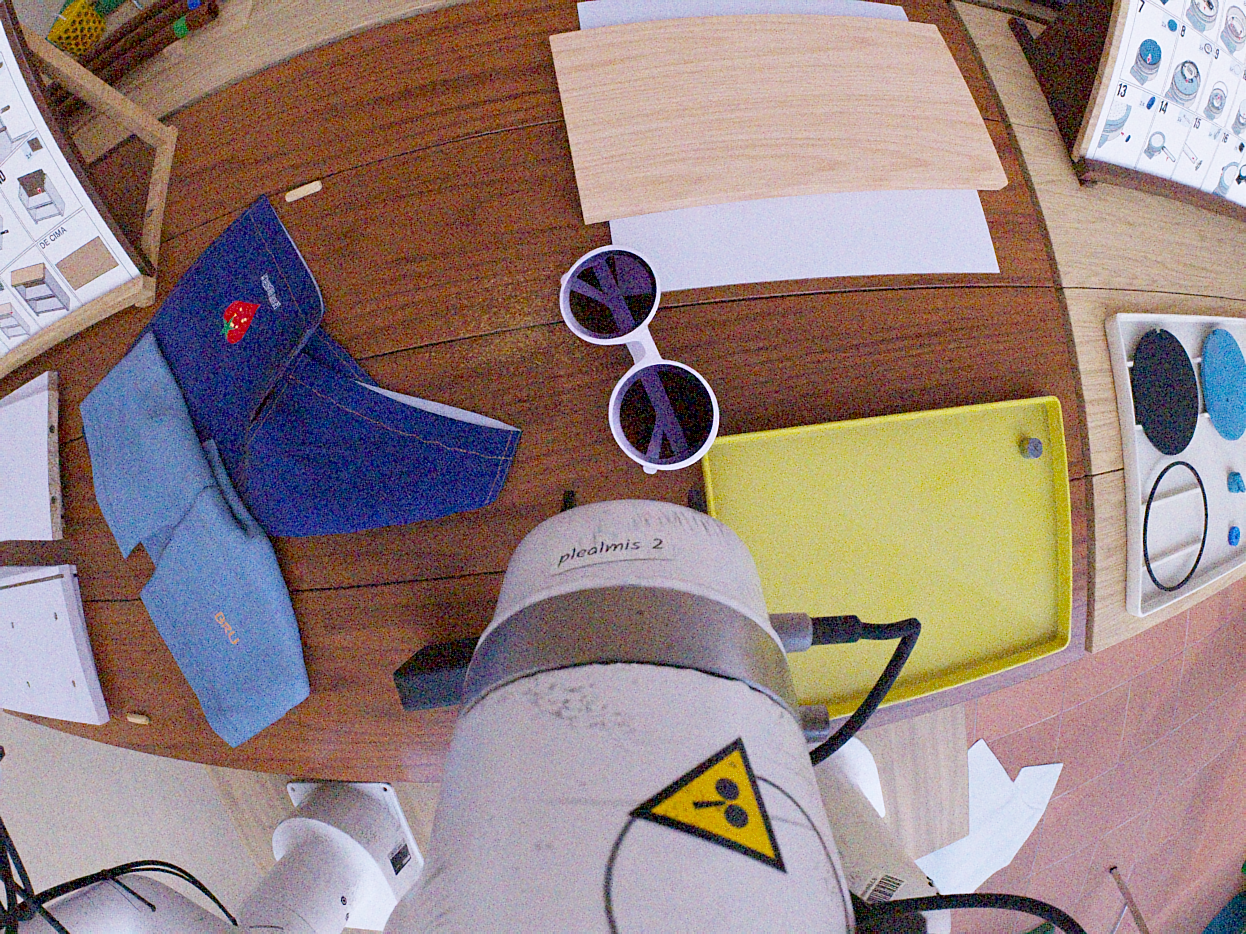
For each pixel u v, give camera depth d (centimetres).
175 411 34.5
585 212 34.4
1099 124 30.4
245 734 36.3
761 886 6.5
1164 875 117.0
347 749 36.7
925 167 34.2
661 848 6.7
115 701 36.9
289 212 36.3
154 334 36.1
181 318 36.0
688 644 10.3
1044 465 35.8
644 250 35.9
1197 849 116.7
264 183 36.2
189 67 36.1
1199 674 116.0
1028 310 36.0
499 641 11.5
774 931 6.0
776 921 6.1
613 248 34.5
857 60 34.1
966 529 35.9
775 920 6.1
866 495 36.0
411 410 35.9
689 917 5.9
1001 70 35.7
